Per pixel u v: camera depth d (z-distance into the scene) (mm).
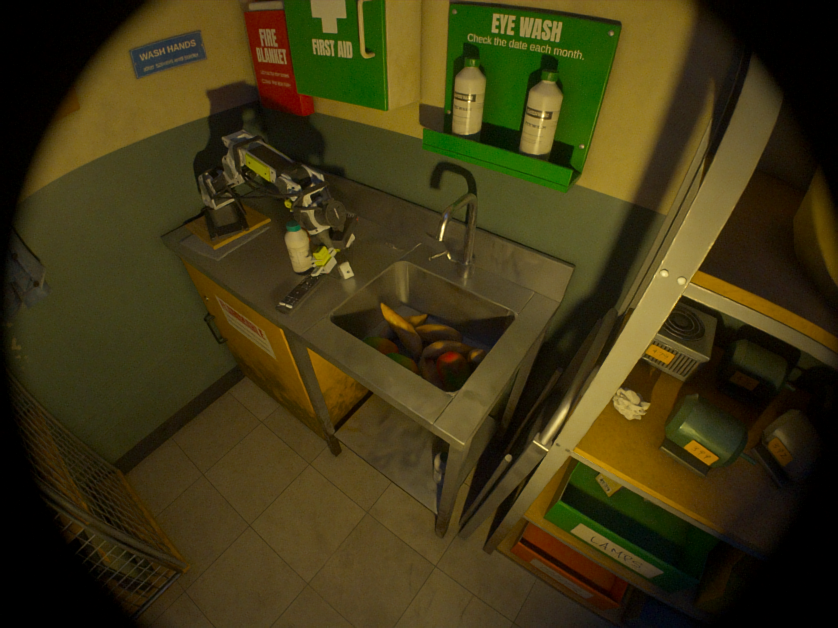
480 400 779
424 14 764
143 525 1232
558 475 991
